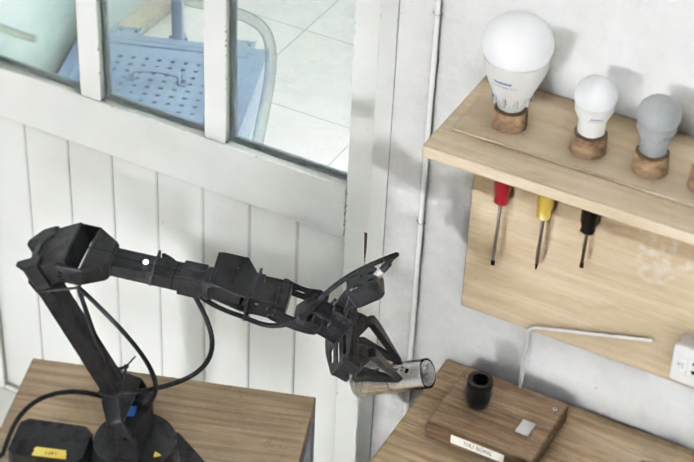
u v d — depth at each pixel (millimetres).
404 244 2896
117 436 2617
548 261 2747
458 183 2775
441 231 2844
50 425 2744
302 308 2477
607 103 2402
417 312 2962
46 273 2466
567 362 2862
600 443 2826
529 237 2741
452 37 2637
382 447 2801
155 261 2480
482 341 2926
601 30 2507
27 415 2838
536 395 2866
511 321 2848
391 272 2942
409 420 2852
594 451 2811
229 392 2898
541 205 2645
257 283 2462
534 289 2790
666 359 2736
